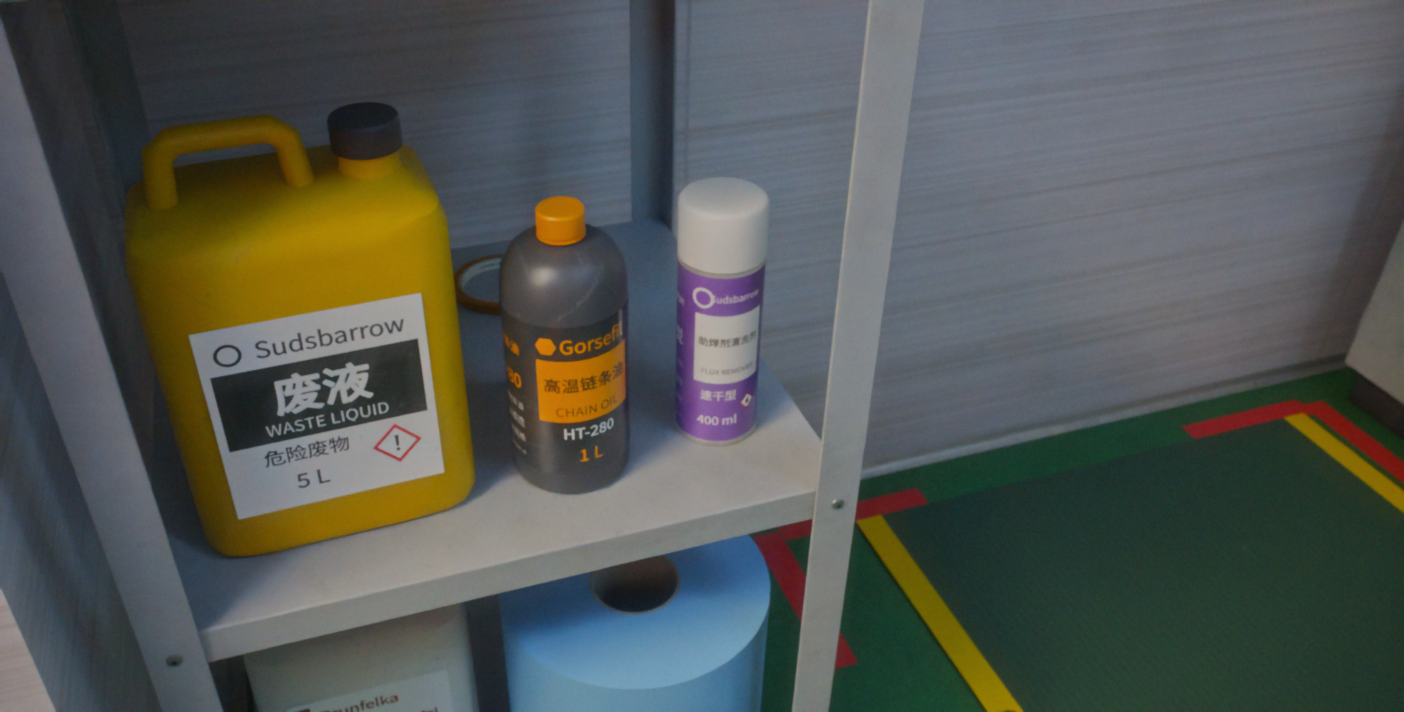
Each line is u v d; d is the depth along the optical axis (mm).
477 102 1242
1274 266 1818
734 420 892
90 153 1140
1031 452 1801
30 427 733
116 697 824
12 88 530
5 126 538
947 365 1698
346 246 695
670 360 997
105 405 631
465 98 1236
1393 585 1570
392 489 803
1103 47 1476
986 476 1754
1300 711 1398
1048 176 1564
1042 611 1525
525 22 1212
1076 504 1697
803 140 1404
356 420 761
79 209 1031
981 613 1521
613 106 1297
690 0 1258
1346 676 1442
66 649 718
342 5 1142
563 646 973
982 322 1673
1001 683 1428
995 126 1488
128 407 1087
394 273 714
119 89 971
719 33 1291
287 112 1182
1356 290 1919
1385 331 1791
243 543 785
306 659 978
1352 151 1733
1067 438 1831
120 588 700
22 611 644
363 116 721
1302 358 1972
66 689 702
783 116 1377
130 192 729
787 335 1565
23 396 730
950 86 1432
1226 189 1689
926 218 1534
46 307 591
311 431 753
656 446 902
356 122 713
